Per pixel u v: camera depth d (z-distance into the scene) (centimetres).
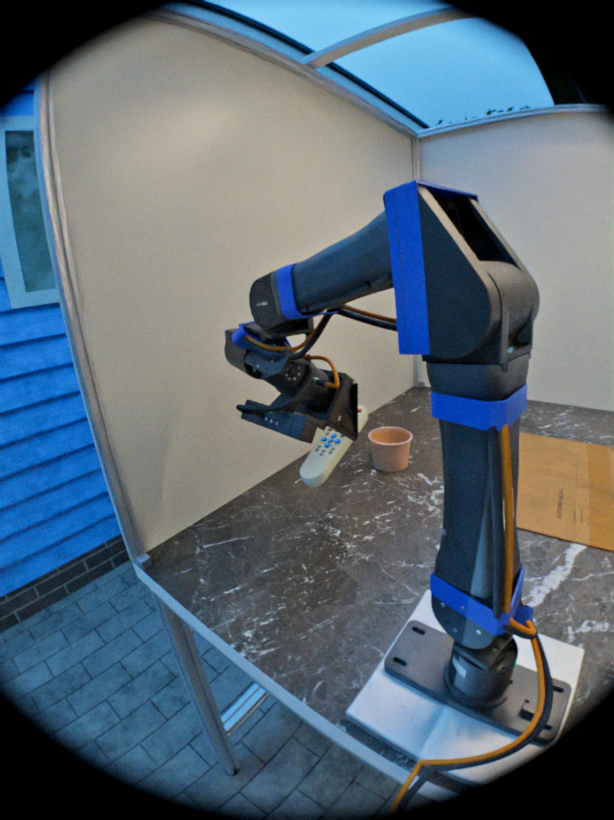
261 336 43.9
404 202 23.3
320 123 78.8
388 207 24.3
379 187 101.9
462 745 28.6
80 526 147.1
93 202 46.4
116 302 51.5
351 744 32.6
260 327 45.0
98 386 49.4
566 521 58.5
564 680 32.6
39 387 129.1
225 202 63.1
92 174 45.5
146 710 99.7
